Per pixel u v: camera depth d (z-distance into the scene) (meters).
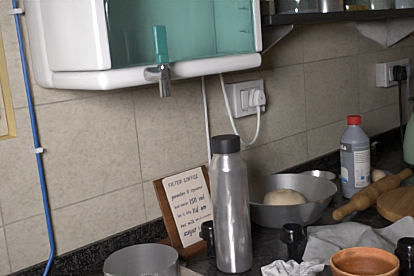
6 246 0.871
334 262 0.834
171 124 1.104
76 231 0.964
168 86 0.734
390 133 1.791
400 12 1.375
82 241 0.974
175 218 1.031
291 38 1.372
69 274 0.947
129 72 0.739
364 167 1.233
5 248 0.870
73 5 0.724
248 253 0.915
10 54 0.848
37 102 0.888
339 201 1.249
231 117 1.131
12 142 0.863
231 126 1.237
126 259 0.921
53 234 0.931
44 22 0.801
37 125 0.891
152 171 1.079
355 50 1.604
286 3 1.344
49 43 0.802
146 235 1.067
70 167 0.943
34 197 0.899
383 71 1.684
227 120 1.225
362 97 1.659
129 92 1.021
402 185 1.330
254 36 0.923
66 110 0.928
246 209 0.902
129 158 1.034
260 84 1.240
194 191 1.081
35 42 0.839
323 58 1.485
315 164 1.482
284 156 1.395
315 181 1.237
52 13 0.775
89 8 0.694
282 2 1.332
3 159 0.855
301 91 1.424
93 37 0.700
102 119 0.982
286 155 1.401
